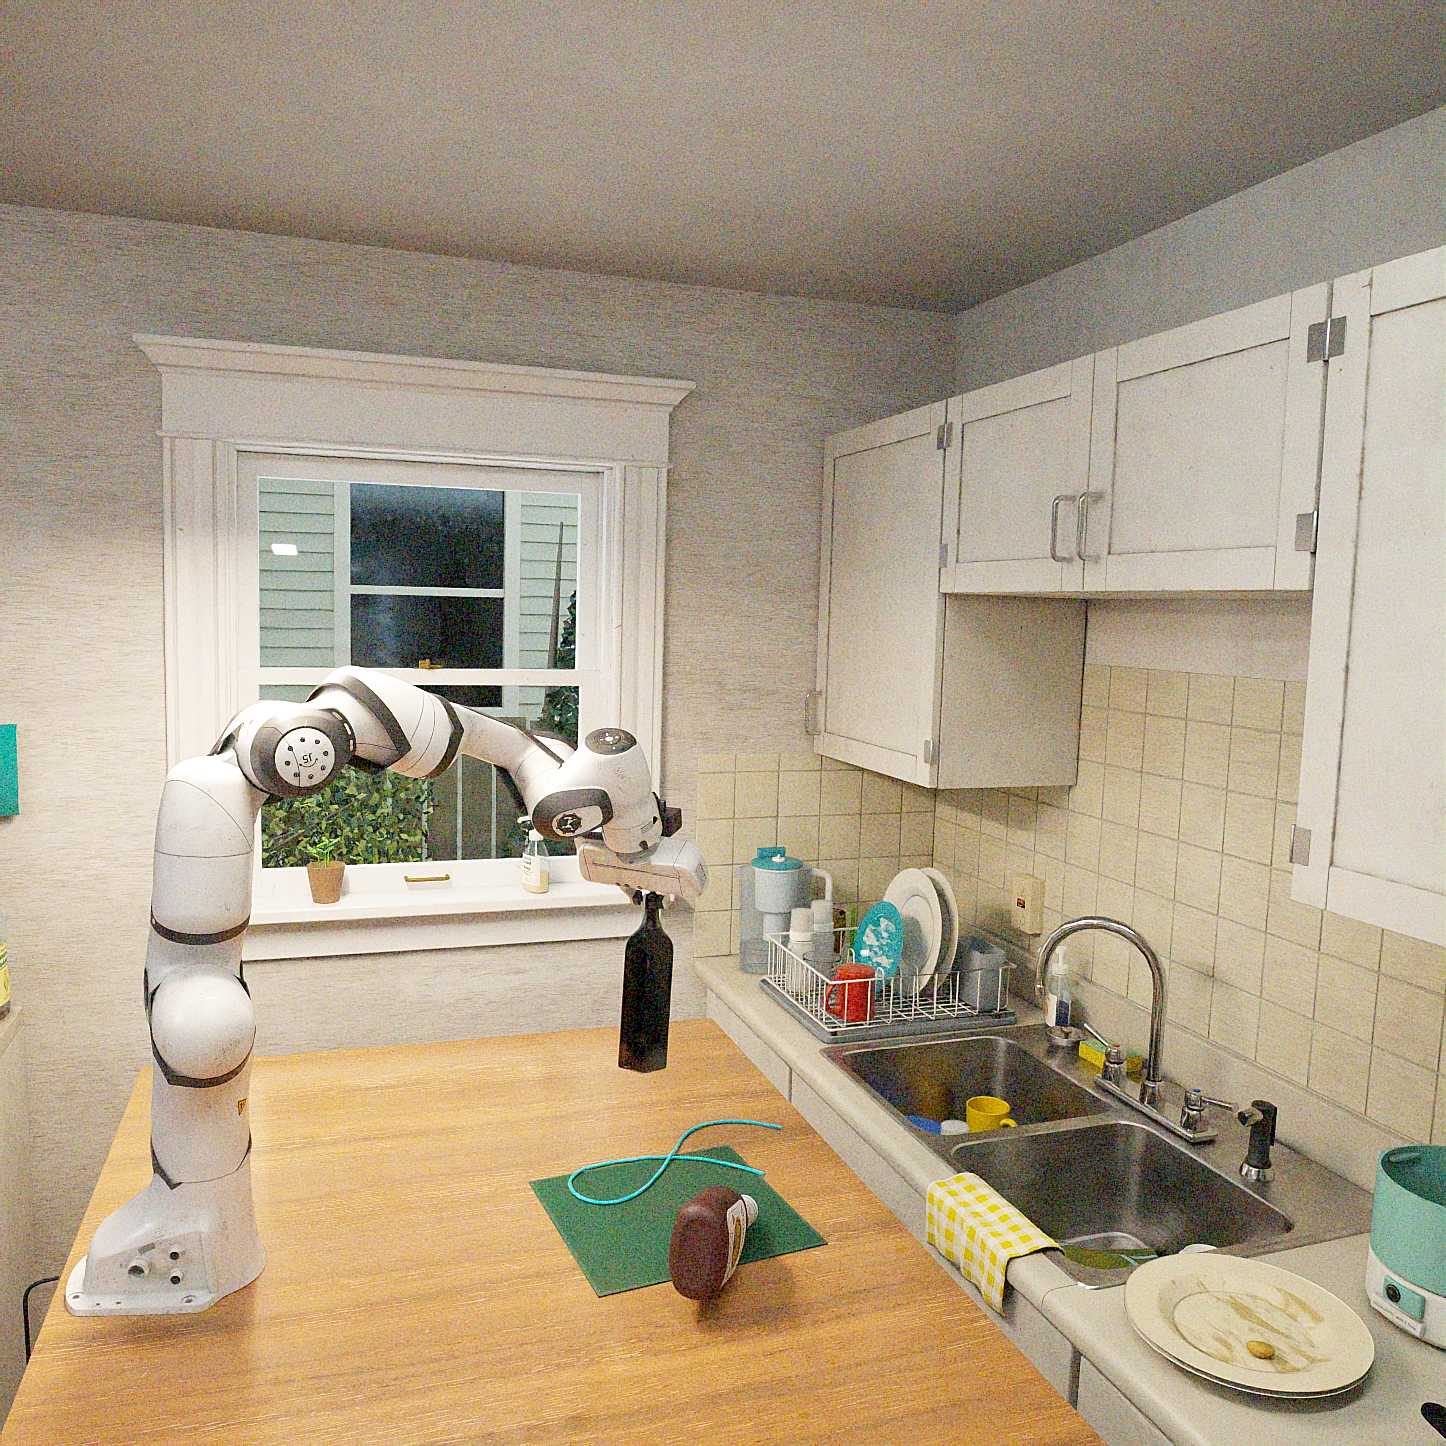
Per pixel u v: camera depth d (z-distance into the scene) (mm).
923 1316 1364
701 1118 1889
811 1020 2362
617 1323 1336
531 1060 2111
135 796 2345
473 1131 1818
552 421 2519
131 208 2177
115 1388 1190
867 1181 1926
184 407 2282
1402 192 1649
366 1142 1768
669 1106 1932
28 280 2191
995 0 1365
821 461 2754
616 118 1736
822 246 2329
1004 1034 2313
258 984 2459
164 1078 1311
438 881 2607
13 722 2259
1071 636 2346
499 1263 1452
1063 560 1832
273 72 1596
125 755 2331
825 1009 2307
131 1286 1336
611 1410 1187
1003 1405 1208
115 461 2272
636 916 2699
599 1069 2079
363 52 1531
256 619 2474
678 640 2684
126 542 2293
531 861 2582
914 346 2801
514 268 2481
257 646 2480
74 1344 1258
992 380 2683
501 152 1883
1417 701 1259
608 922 2679
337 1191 1617
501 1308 1358
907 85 1603
